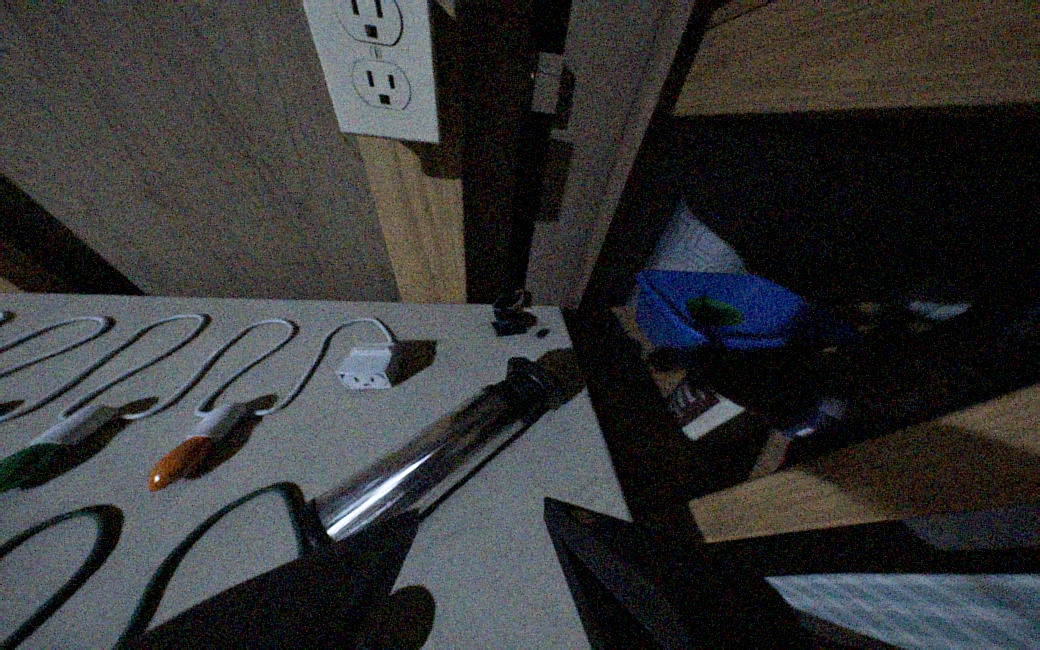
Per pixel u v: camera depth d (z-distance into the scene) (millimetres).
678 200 680
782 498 198
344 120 201
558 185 395
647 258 806
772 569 761
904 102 149
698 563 55
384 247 404
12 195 313
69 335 282
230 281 423
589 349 653
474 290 482
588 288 770
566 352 341
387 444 224
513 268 603
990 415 118
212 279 418
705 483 420
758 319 754
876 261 928
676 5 258
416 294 395
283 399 248
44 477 183
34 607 138
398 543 84
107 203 328
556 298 564
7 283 325
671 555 59
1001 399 116
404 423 241
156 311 325
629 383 576
